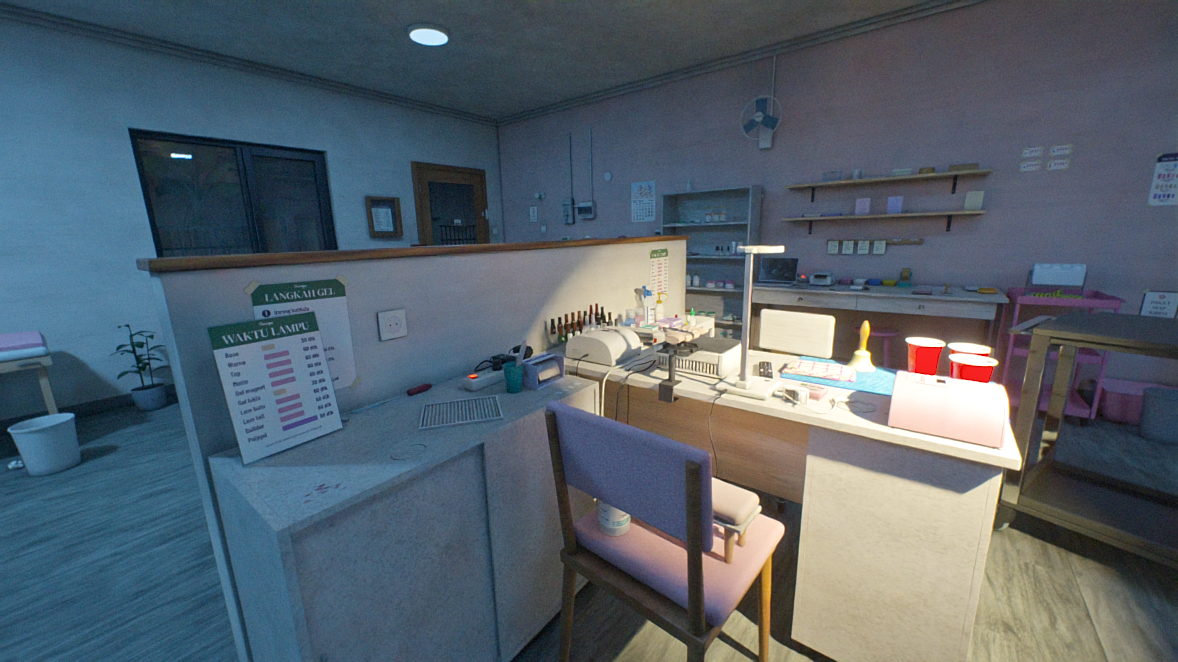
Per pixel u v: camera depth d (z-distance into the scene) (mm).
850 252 3661
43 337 2908
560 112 5261
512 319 1676
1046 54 2823
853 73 3455
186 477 2367
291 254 1064
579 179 5266
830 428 1091
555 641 1354
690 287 4337
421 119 5090
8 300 2942
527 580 1248
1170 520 1589
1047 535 1751
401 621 957
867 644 1158
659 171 4613
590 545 1124
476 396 1312
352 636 872
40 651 1368
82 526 1975
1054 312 3009
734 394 1271
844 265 3728
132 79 3275
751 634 1359
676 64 4102
